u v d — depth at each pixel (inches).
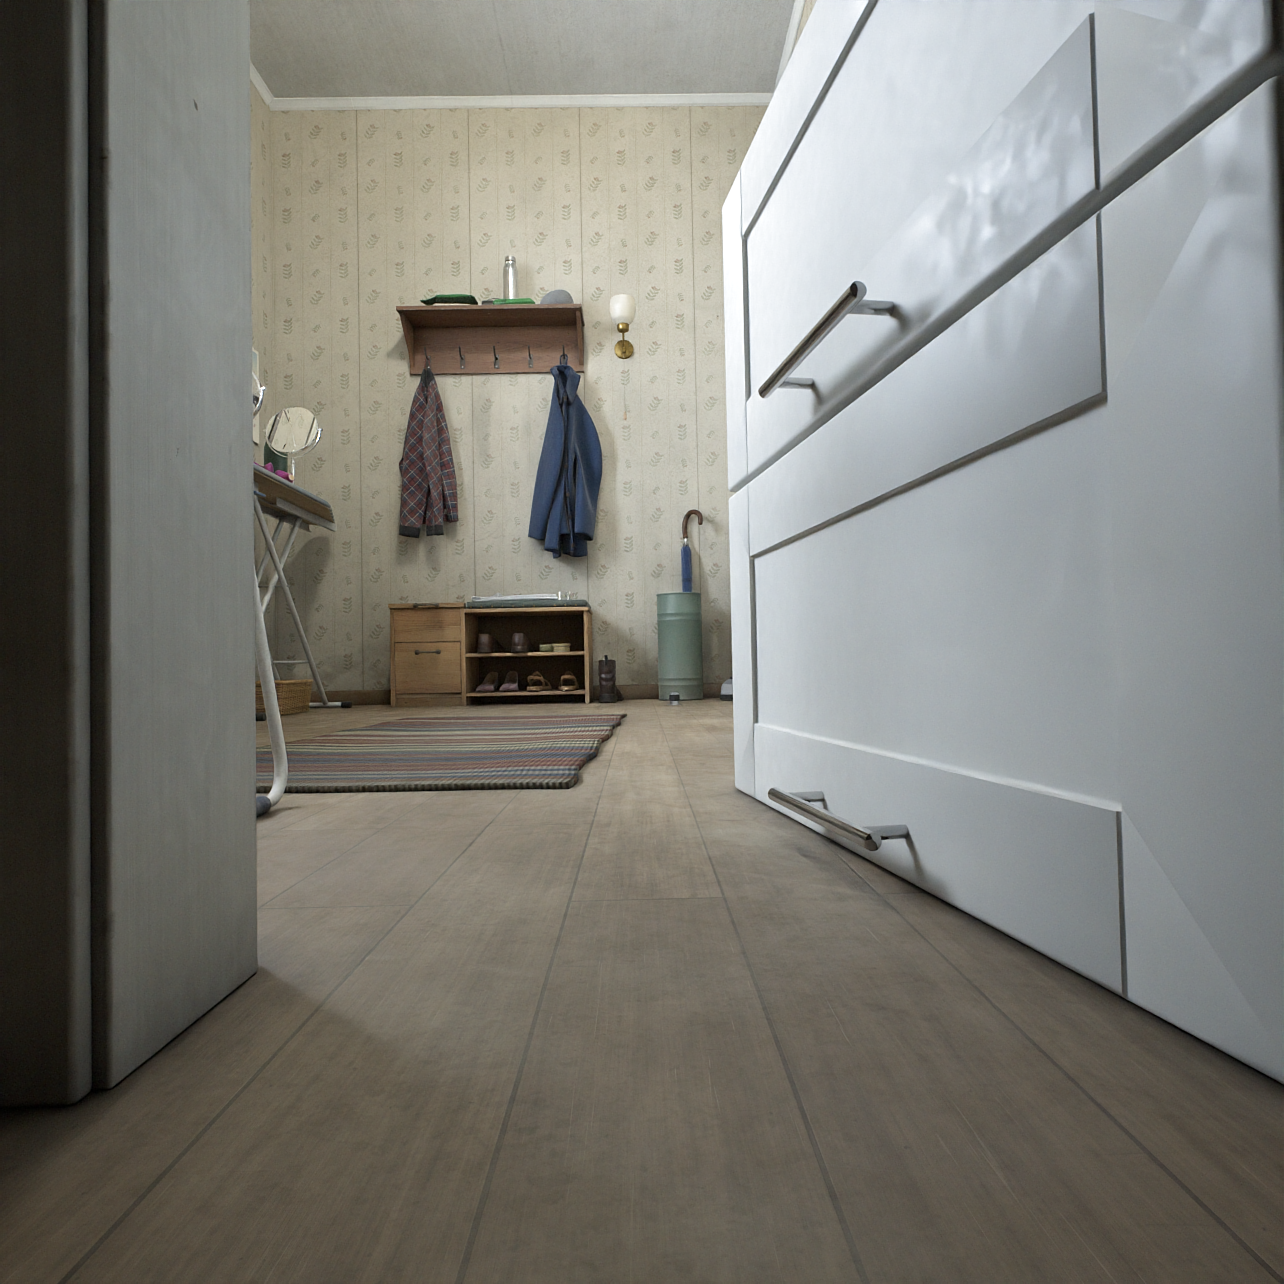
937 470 21.21
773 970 16.87
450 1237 9.15
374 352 150.09
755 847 28.09
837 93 27.51
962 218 19.66
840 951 17.90
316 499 125.66
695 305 151.12
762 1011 14.91
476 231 150.89
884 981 16.18
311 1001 15.77
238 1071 13.06
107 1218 9.59
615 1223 9.33
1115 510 14.85
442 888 23.67
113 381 12.91
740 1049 13.46
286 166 150.70
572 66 143.31
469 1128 11.31
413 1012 15.17
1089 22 15.31
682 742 65.94
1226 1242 8.83
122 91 13.28
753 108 152.16
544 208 151.17
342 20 132.14
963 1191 9.77
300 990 16.32
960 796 20.16
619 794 40.16
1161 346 13.74
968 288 19.46
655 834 30.57
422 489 146.06
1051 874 16.78
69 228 12.37
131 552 13.28
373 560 149.16
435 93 149.35
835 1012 14.80
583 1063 13.09
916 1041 13.62
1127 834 14.68
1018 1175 10.05
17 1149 11.03
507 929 19.85
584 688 148.23
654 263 151.20
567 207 151.23
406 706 136.90
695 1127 11.22
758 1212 9.47
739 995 15.64
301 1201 9.83
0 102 12.37
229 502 16.52
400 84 146.87
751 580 37.72
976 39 19.39
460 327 149.73
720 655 149.61
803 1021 14.46
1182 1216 9.26
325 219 150.56
